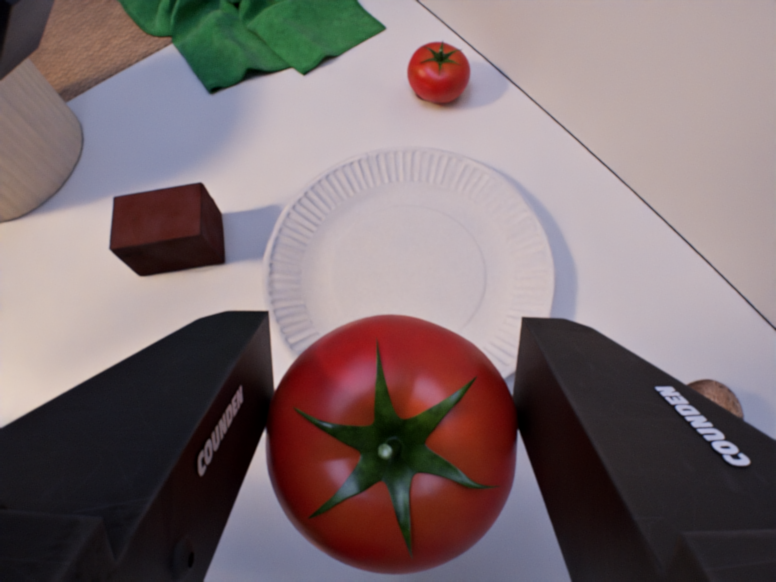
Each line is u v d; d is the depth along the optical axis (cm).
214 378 8.9
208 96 50.5
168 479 6.5
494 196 43.0
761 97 29.3
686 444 7.3
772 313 38.1
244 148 47.6
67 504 5.9
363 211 44.3
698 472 6.7
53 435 7.2
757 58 28.1
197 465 7.6
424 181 44.6
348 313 40.5
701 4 29.1
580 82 41.9
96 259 43.6
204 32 52.6
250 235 43.9
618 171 44.4
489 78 49.9
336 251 42.7
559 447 8.8
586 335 10.9
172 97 50.7
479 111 48.3
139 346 40.2
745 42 28.2
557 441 8.9
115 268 43.1
